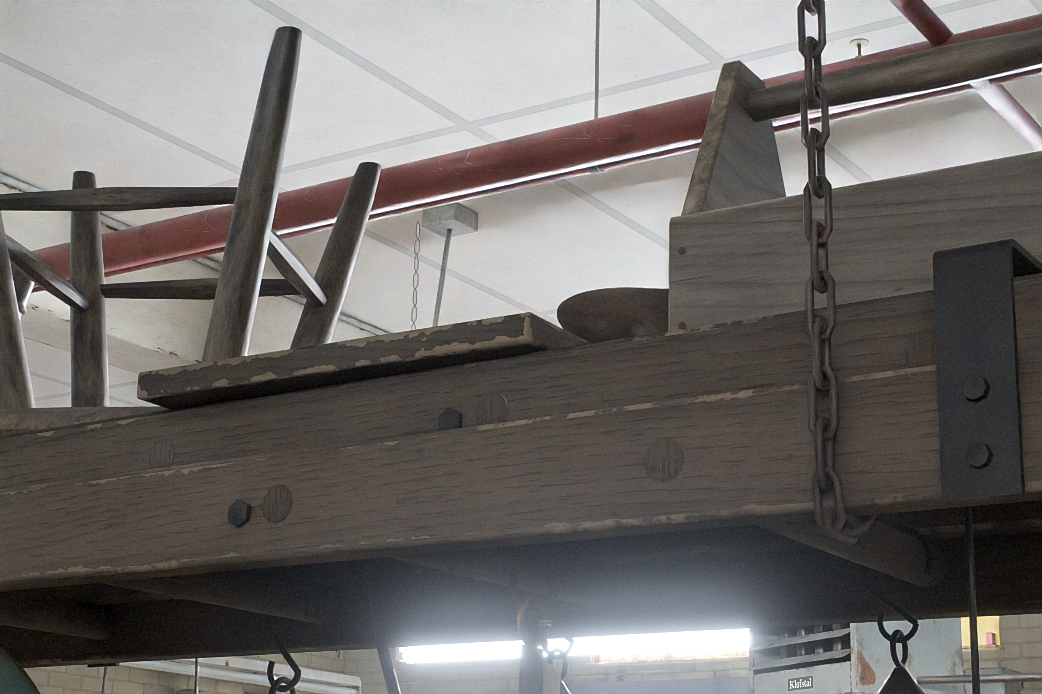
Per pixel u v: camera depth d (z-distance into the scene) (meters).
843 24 3.341
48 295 4.302
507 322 1.093
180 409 1.257
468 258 4.685
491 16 3.345
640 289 1.363
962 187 1.051
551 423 1.036
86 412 1.369
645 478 0.992
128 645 1.724
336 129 3.882
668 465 0.984
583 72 3.570
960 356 0.901
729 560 1.388
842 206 1.089
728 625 1.380
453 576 1.518
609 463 1.007
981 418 0.887
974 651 0.953
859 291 1.069
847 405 0.934
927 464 0.902
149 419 1.271
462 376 1.124
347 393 1.174
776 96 1.237
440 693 10.699
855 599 1.323
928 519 1.271
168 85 3.684
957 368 0.900
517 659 10.452
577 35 3.412
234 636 1.652
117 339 4.496
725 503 0.960
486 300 5.030
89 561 1.220
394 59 3.536
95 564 1.216
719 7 3.287
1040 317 0.924
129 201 1.444
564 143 2.976
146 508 1.202
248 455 1.209
